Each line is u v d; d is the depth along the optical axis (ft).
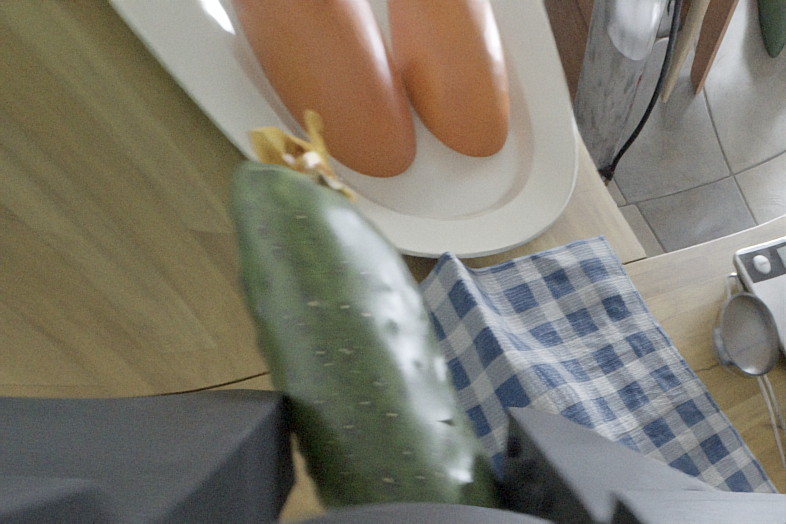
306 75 0.863
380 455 0.333
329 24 0.851
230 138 0.824
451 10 0.943
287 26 0.848
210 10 0.894
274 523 0.311
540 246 1.087
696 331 1.189
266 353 0.372
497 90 1.002
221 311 0.819
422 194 0.977
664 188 5.679
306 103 0.882
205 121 0.894
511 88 1.102
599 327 1.079
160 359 0.773
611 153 4.752
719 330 1.071
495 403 0.902
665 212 5.591
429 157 1.004
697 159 5.978
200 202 0.856
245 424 0.269
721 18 5.808
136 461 0.205
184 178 0.859
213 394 0.313
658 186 5.652
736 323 1.194
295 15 0.844
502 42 1.099
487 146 1.040
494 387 0.894
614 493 0.207
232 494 0.233
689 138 5.992
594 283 1.086
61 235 0.788
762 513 0.208
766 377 1.142
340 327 0.337
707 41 5.934
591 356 1.047
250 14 0.866
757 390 1.213
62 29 0.864
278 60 0.871
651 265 1.193
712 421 1.124
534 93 1.099
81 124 0.837
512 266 1.034
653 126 5.815
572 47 4.774
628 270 1.161
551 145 1.084
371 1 1.025
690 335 1.179
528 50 1.106
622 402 1.050
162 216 0.832
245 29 0.890
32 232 0.781
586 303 1.077
